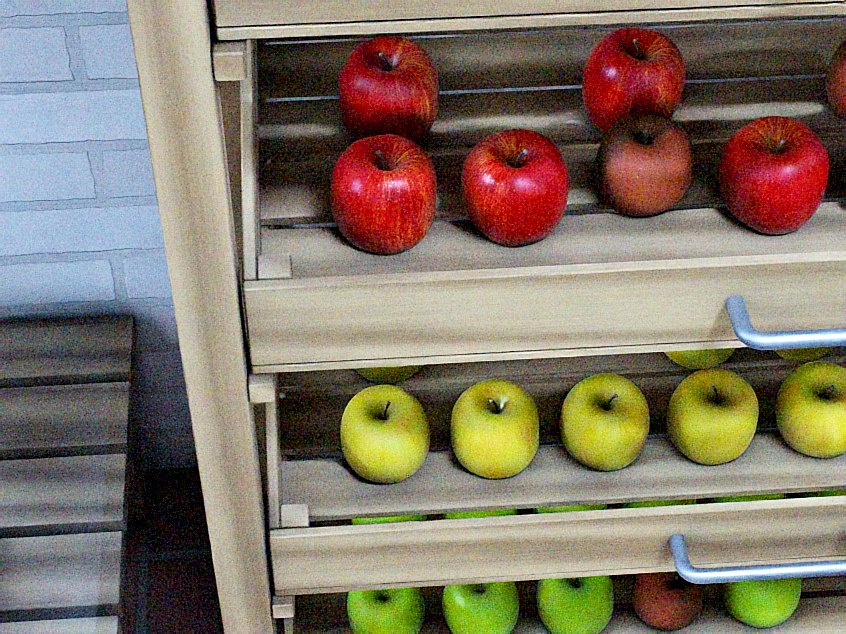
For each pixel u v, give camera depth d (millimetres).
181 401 1855
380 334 1029
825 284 1027
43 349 1686
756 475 1333
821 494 1593
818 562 1224
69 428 1618
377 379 1380
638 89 1150
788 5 853
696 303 1031
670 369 1414
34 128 1523
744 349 1425
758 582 1514
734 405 1301
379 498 1313
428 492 1318
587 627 1514
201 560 1866
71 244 1645
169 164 893
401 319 1019
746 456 1346
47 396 1644
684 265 1005
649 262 1006
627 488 1323
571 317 1031
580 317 1032
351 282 992
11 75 1473
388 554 1227
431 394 1386
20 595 1488
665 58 1156
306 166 1170
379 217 1075
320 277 995
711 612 1567
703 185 1161
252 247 1010
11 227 1620
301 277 1096
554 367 1408
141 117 1523
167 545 1879
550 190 1081
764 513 1225
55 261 1662
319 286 990
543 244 1120
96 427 1619
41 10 1420
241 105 1101
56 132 1529
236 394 1052
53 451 1608
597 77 1163
